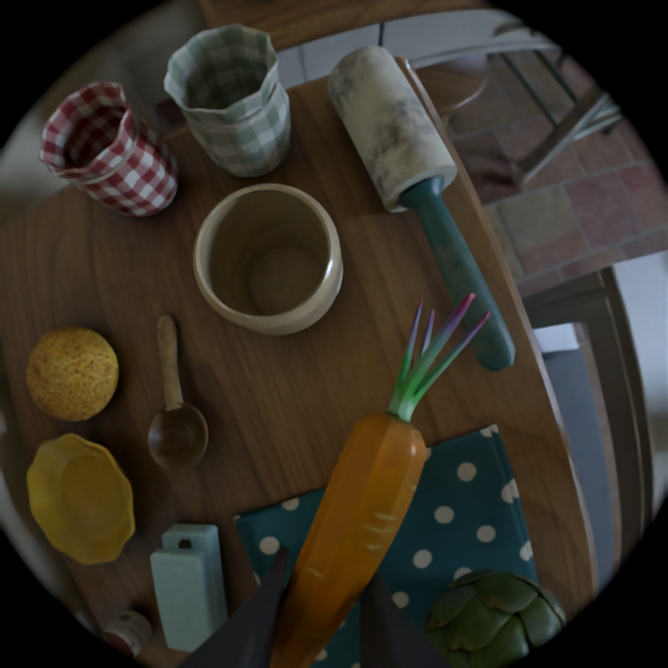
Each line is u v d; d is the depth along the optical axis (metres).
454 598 0.172
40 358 0.208
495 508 0.216
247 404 0.233
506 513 0.216
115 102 0.182
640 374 0.218
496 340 0.193
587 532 0.214
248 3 0.268
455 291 0.201
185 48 0.167
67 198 0.253
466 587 0.179
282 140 0.212
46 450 0.221
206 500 0.231
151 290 0.243
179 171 0.248
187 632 0.192
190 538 0.214
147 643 0.225
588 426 0.697
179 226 0.245
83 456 0.233
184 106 0.169
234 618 0.088
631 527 0.241
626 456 0.247
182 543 0.211
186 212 0.245
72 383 0.207
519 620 0.144
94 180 0.179
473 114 1.016
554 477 0.217
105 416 0.239
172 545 0.214
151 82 0.880
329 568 0.107
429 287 0.231
